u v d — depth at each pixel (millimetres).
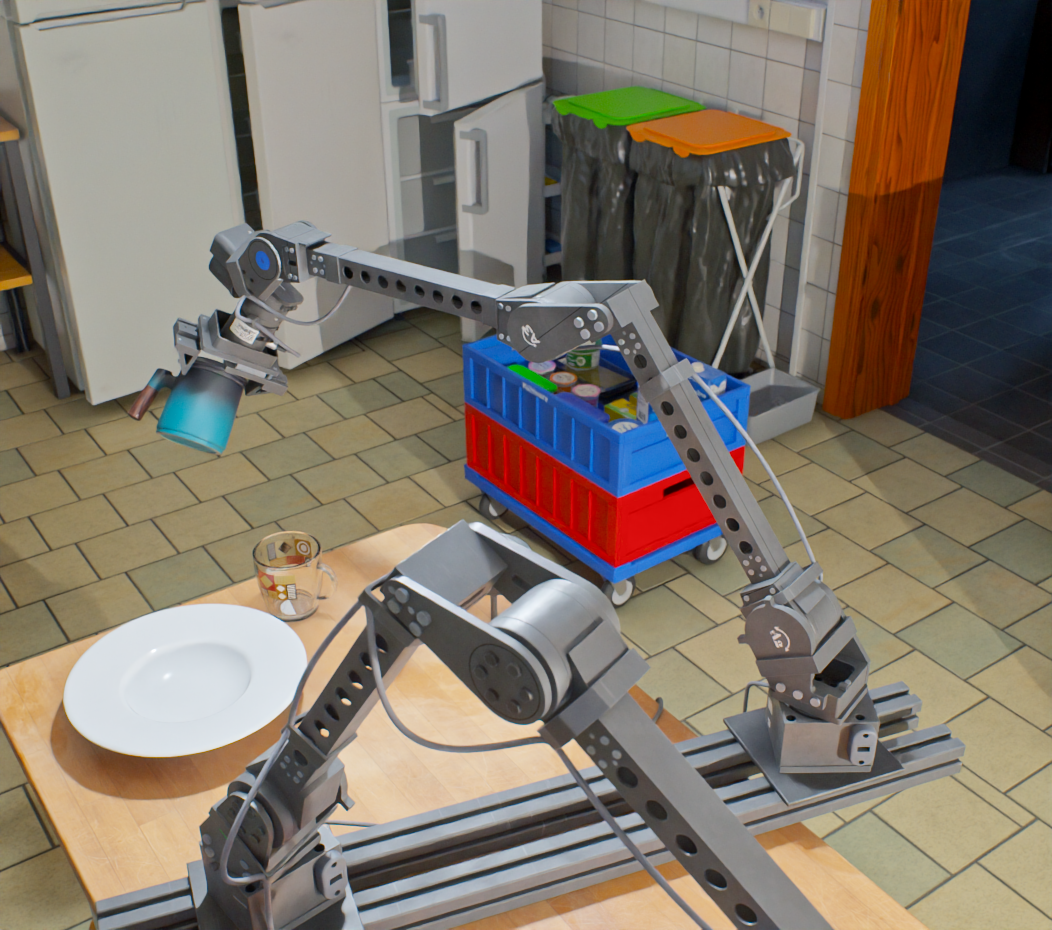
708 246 3687
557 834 1304
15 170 3681
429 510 3460
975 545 3297
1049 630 2983
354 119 4050
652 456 2864
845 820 2468
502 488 3233
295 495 3531
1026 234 5342
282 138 3817
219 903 1165
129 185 3728
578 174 4058
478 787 1363
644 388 1270
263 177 3830
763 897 762
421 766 1391
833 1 3479
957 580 3162
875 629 2991
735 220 3723
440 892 1188
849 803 1330
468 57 4047
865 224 3603
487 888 1193
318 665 1543
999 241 5270
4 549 3303
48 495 3537
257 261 1515
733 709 2749
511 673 765
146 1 3585
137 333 3928
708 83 4054
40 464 3688
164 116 3717
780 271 4036
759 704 2763
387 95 4147
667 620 3026
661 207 3794
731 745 1359
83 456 3728
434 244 4930
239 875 1110
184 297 3987
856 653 1312
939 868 2360
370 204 4230
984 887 2319
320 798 1060
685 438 1268
